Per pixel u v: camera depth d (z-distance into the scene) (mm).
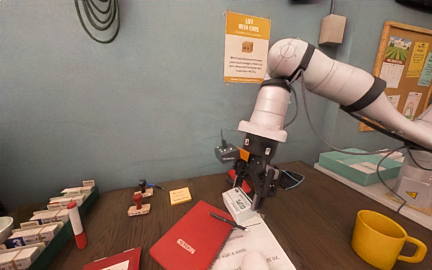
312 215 492
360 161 891
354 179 685
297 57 276
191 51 602
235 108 717
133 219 475
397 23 777
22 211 505
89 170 594
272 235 423
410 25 810
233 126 737
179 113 645
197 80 635
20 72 471
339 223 462
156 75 585
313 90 305
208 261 347
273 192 292
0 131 489
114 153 606
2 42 445
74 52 498
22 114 496
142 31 539
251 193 598
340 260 361
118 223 460
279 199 565
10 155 511
